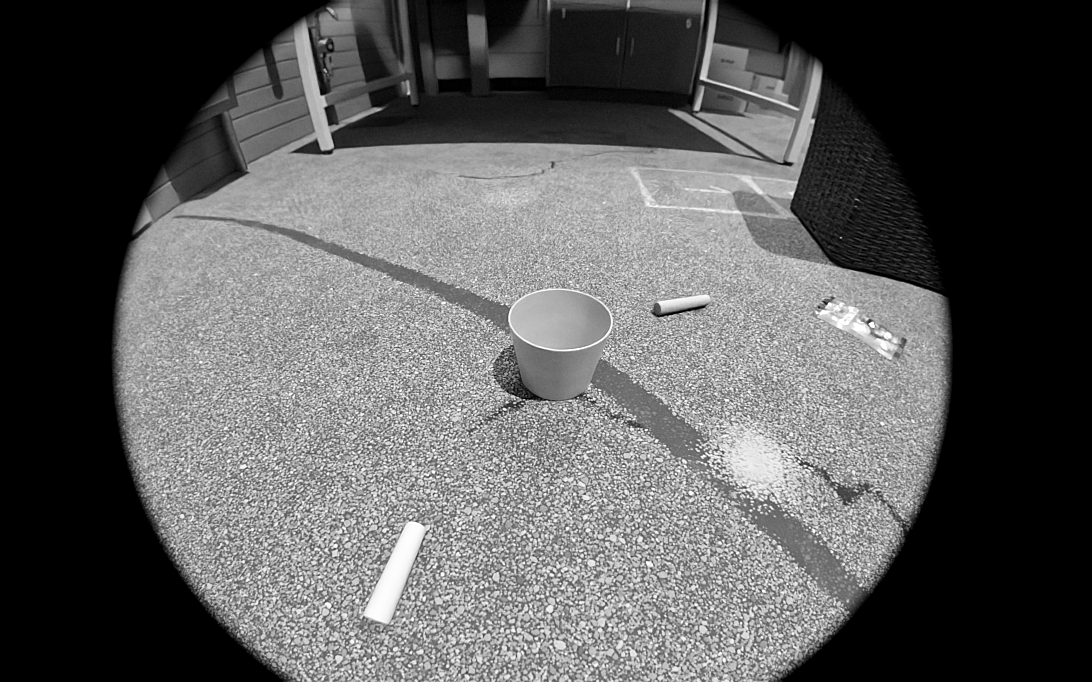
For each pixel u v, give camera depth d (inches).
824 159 29.14
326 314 22.20
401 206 35.28
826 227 28.93
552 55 85.32
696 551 12.18
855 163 24.29
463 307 22.74
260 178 45.67
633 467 14.69
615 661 9.78
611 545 12.43
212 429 15.65
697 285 24.81
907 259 24.88
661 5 74.34
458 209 34.49
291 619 10.26
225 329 21.17
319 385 17.85
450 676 9.46
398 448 15.28
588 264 26.76
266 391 17.49
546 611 10.88
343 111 78.15
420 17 91.19
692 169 46.11
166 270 27.37
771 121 88.02
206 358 19.22
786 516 12.95
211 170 45.40
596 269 26.24
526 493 13.87
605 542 12.51
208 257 28.60
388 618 10.11
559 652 10.00
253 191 41.47
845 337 20.89
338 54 71.49
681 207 35.49
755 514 13.09
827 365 19.06
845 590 10.63
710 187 40.77
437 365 18.95
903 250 24.66
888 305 23.73
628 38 81.01
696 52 81.74
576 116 74.60
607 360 19.29
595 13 77.42
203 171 43.91
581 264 26.76
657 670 9.53
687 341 20.45
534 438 15.70
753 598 10.89
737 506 13.36
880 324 21.40
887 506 12.82
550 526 12.94
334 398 17.24
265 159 54.12
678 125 71.01
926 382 17.97
